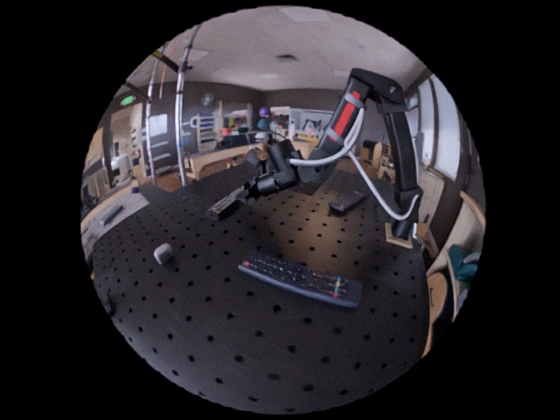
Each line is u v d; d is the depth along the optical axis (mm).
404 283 227
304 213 458
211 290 226
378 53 1233
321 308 209
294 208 482
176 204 479
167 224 374
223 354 132
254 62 2660
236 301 215
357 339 152
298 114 5384
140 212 417
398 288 220
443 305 376
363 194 552
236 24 827
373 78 182
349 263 292
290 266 261
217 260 288
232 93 4790
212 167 3674
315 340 161
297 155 332
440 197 1265
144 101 2054
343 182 722
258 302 218
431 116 1363
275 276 239
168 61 311
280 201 519
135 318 120
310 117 5406
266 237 360
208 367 105
